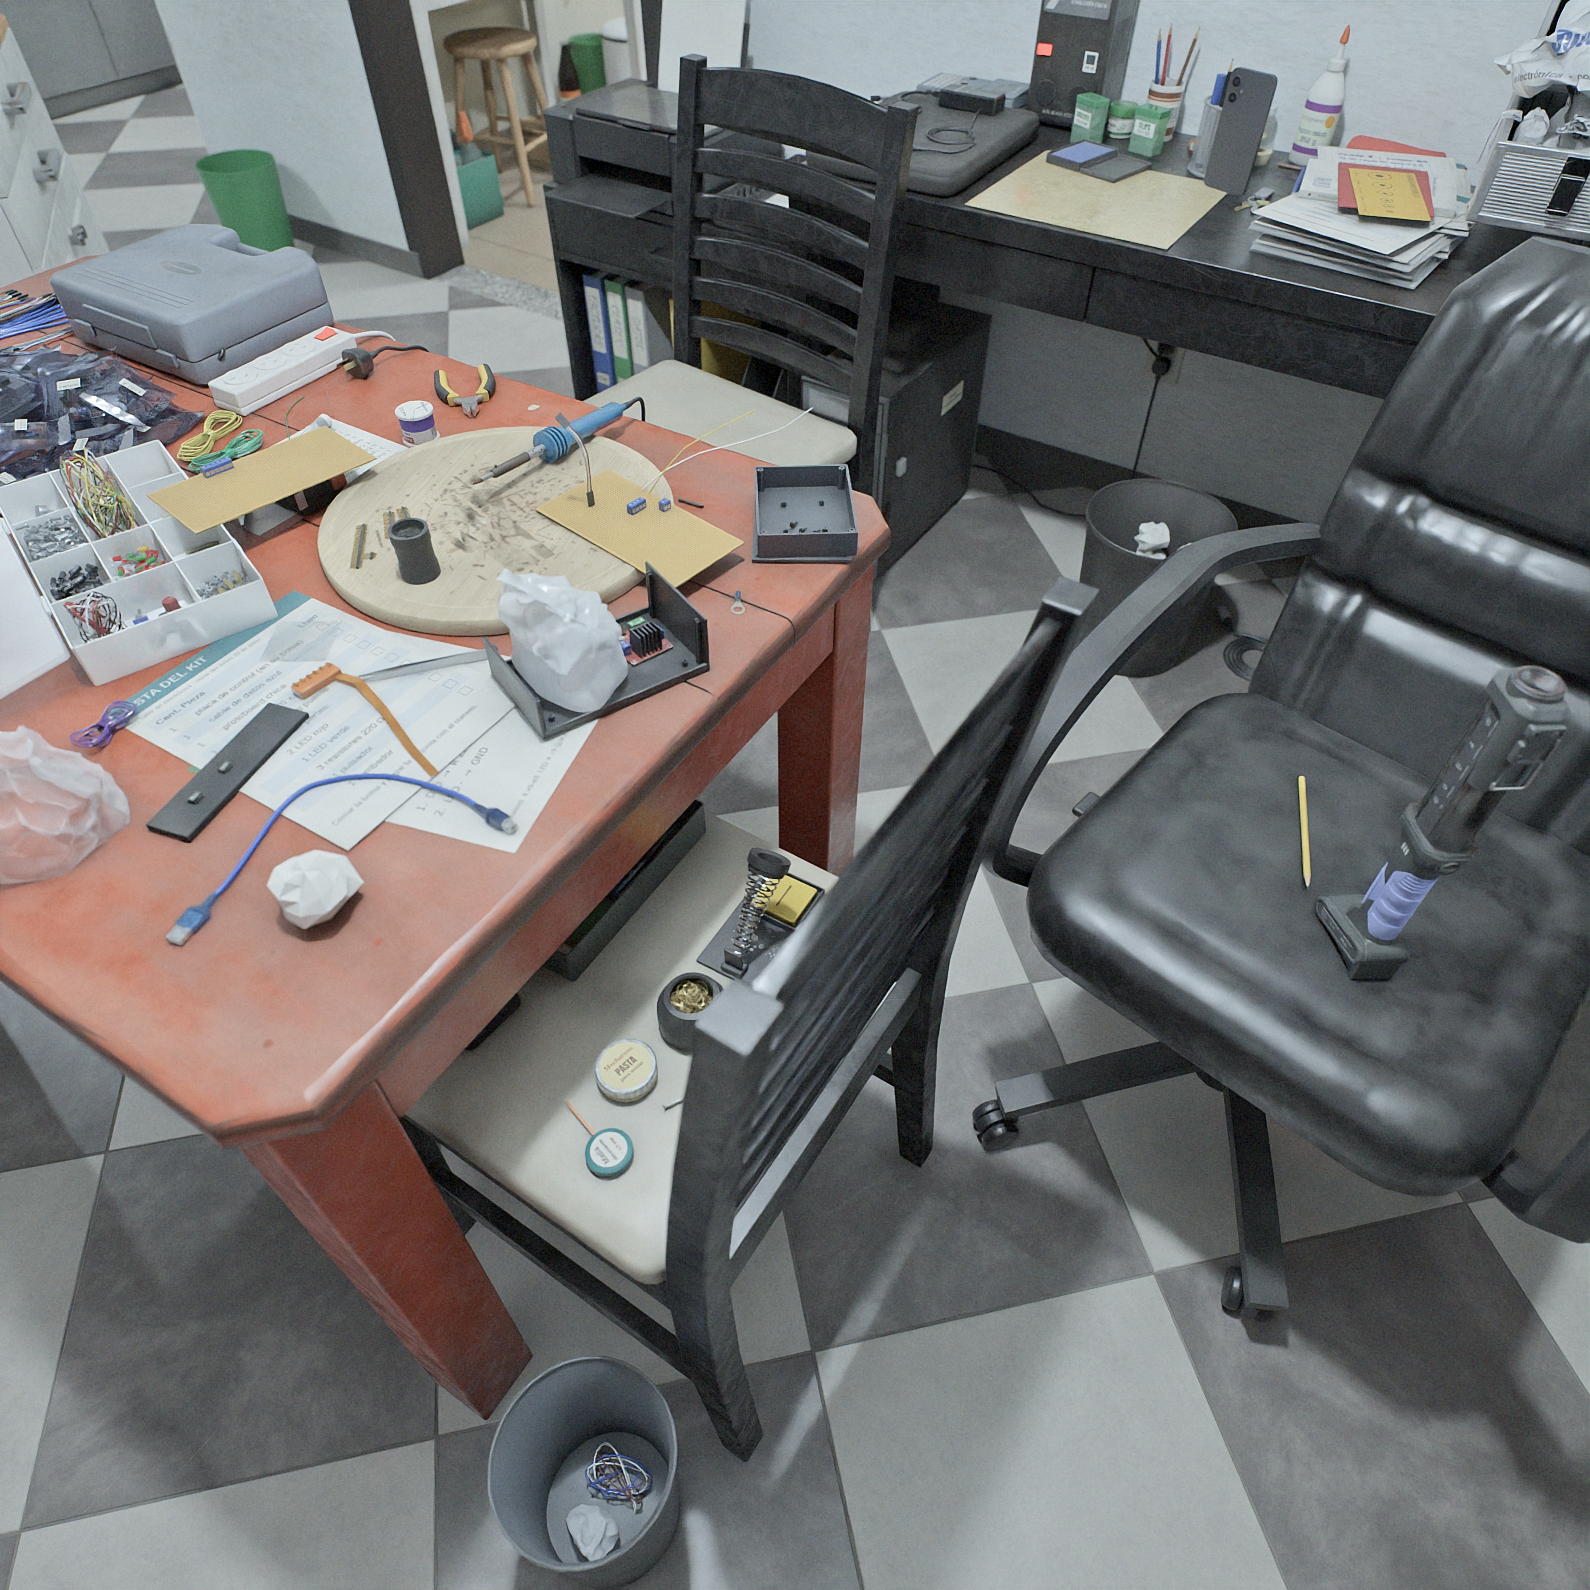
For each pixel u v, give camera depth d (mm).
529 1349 1249
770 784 1900
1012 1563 1134
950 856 940
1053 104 1974
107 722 906
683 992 1021
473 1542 1145
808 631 1142
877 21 2182
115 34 4498
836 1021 828
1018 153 1913
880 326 1713
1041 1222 1378
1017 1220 1379
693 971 1075
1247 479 2345
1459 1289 1324
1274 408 2223
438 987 753
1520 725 800
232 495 1085
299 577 1066
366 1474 1187
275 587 1055
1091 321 1735
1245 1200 1278
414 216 3235
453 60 3862
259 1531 1151
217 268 1370
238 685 955
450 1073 1000
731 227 2216
